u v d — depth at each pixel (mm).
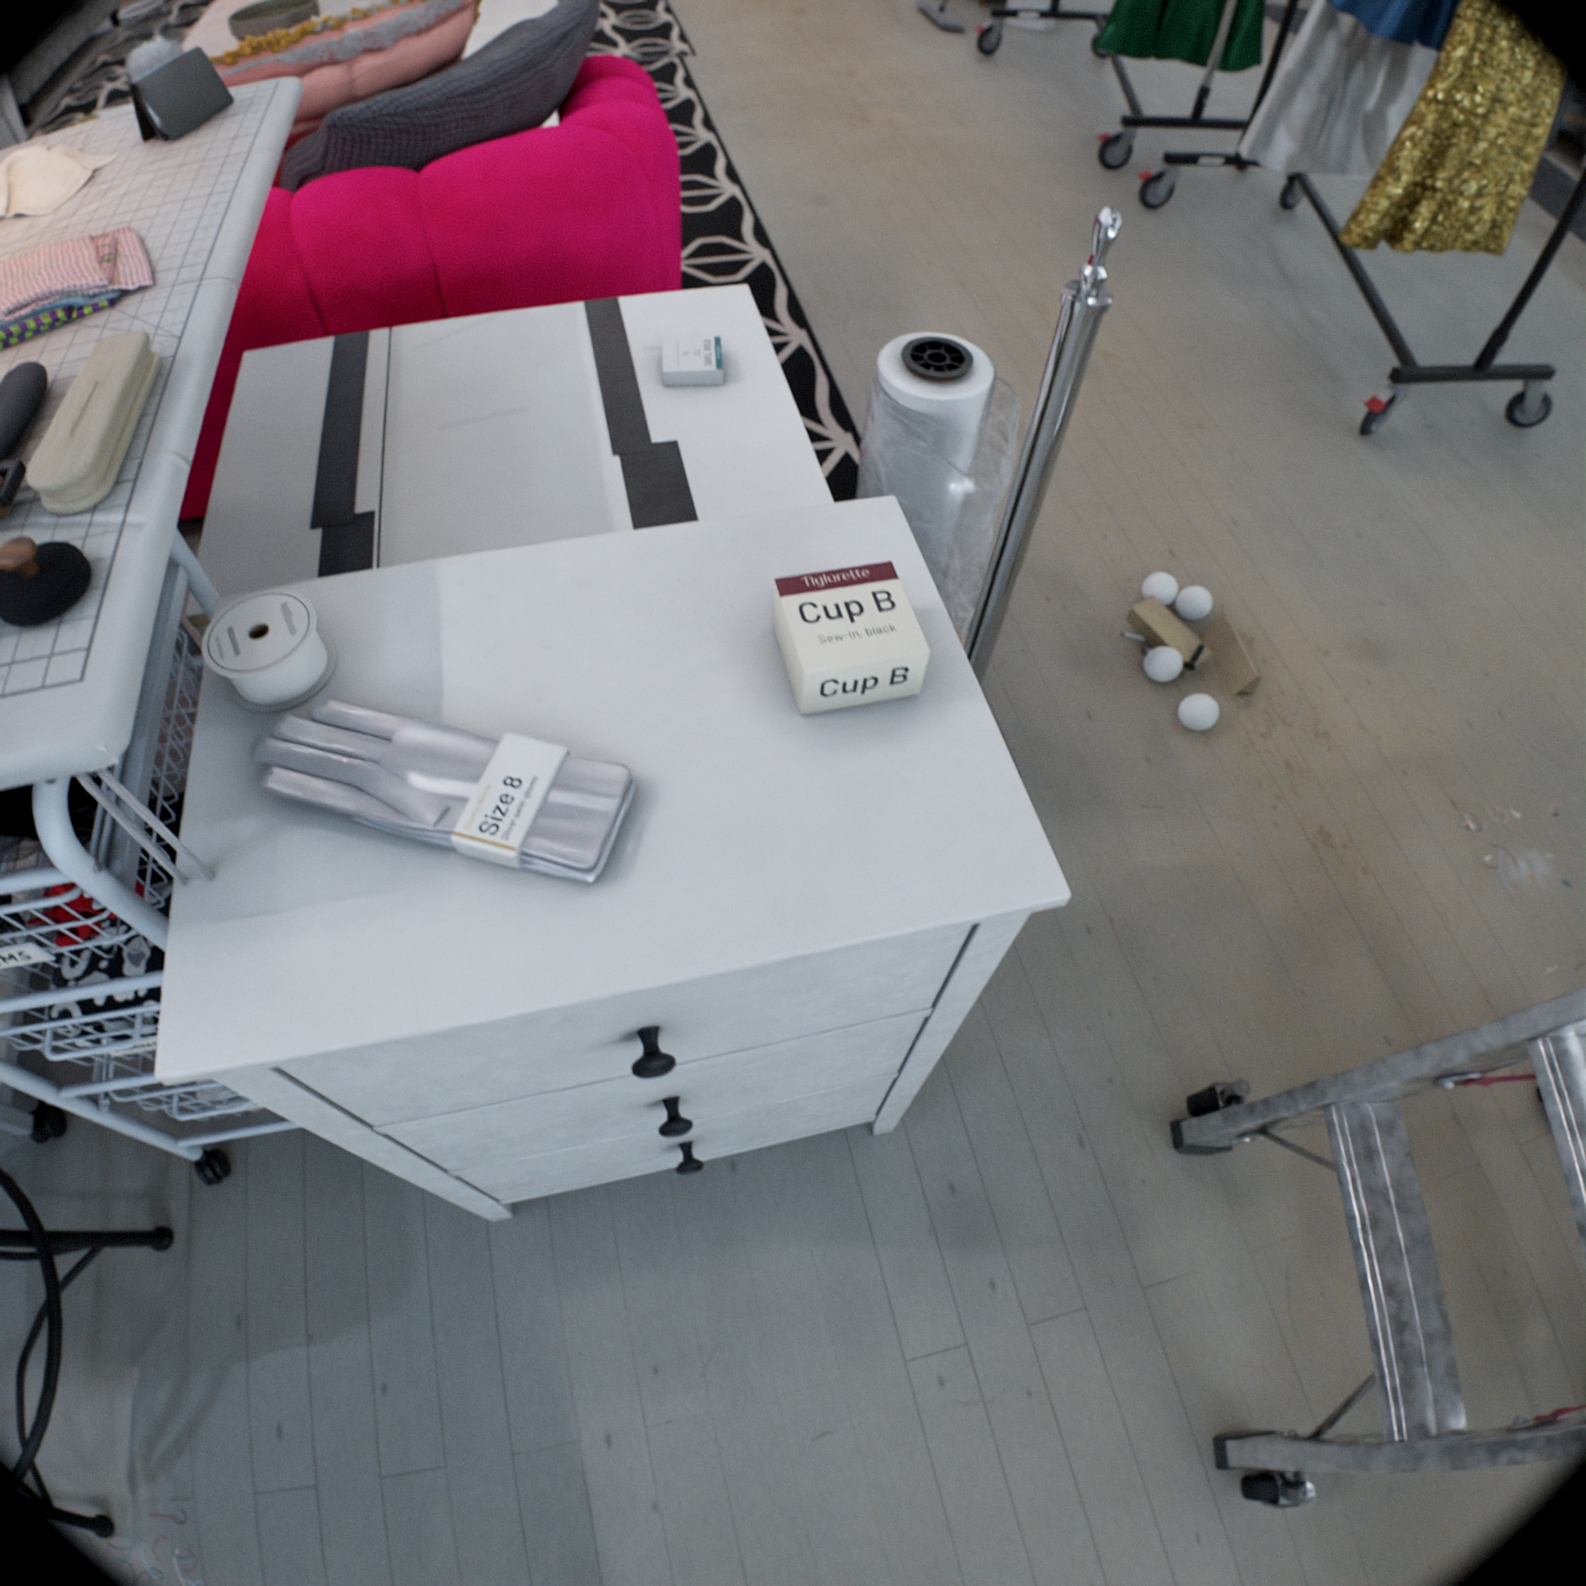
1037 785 1579
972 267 2538
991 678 1707
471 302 1548
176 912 561
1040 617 1796
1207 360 2332
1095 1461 1039
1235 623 1807
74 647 489
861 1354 1105
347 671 672
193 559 807
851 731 656
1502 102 1795
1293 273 2645
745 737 651
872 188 2800
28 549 482
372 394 1101
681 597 723
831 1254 1169
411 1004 537
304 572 931
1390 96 2177
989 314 2399
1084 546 1912
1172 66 3694
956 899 586
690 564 743
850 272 2494
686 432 1071
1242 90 3590
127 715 475
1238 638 1700
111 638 493
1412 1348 860
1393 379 2056
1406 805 1582
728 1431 1052
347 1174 1197
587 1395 1068
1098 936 1428
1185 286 2547
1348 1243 1181
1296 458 2118
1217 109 3419
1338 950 1424
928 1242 1181
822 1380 1087
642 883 585
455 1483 1004
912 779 636
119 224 775
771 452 1056
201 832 594
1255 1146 1255
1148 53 2782
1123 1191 1220
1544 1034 800
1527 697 1736
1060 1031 1343
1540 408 2197
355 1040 523
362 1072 605
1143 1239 1186
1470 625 1839
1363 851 1527
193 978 538
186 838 591
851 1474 1030
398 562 942
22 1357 916
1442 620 1843
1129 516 1970
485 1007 538
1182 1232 1191
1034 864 602
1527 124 1839
